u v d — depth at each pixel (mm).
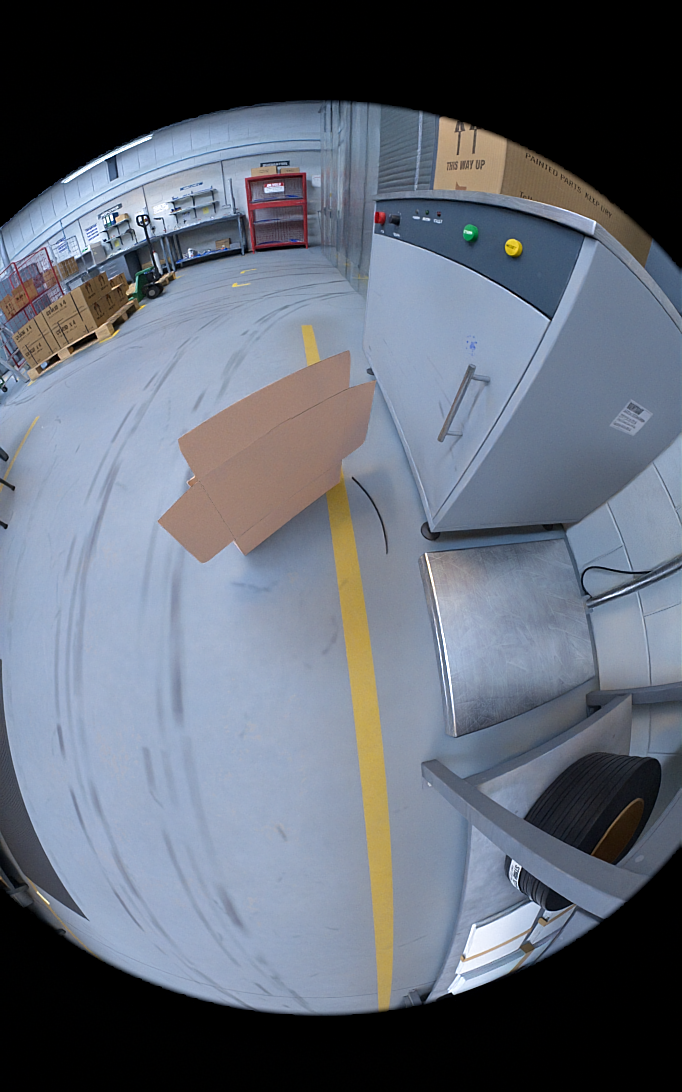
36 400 1249
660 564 371
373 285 650
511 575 635
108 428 973
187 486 829
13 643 610
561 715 554
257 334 1222
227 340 1211
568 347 178
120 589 703
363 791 520
